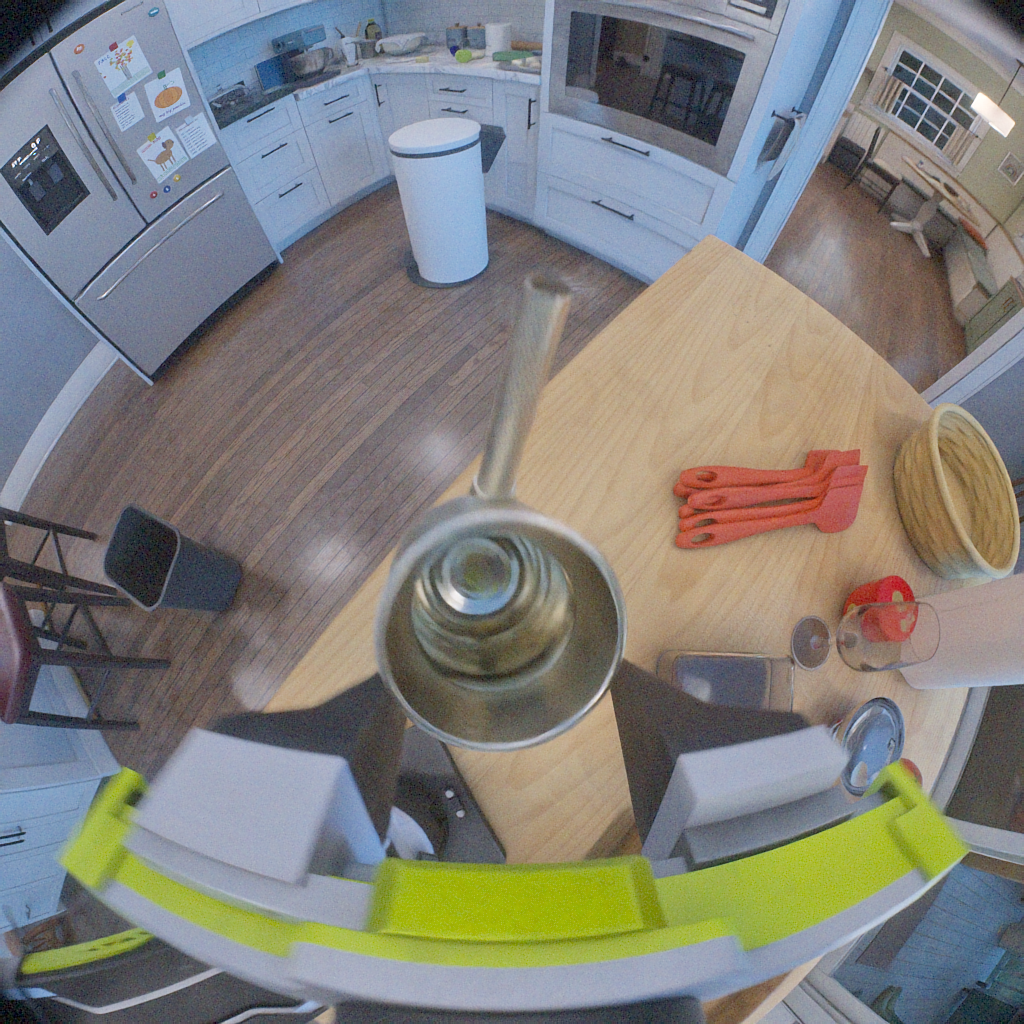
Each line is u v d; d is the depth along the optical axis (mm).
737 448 391
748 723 77
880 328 1725
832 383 428
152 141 625
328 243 1745
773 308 462
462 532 106
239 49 746
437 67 1005
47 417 1263
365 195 1891
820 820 55
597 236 1513
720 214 1075
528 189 1490
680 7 455
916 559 362
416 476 1349
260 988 74
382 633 97
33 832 463
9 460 1096
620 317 438
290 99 999
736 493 342
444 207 1223
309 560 1256
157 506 1295
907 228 2223
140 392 1470
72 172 425
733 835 57
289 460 1359
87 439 1394
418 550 97
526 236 1743
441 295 1601
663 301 450
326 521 1296
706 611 343
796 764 61
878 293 1845
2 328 714
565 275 1654
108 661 834
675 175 1051
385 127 1485
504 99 1088
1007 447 1121
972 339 1688
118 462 1353
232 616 1189
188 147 777
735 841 56
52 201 451
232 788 53
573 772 302
